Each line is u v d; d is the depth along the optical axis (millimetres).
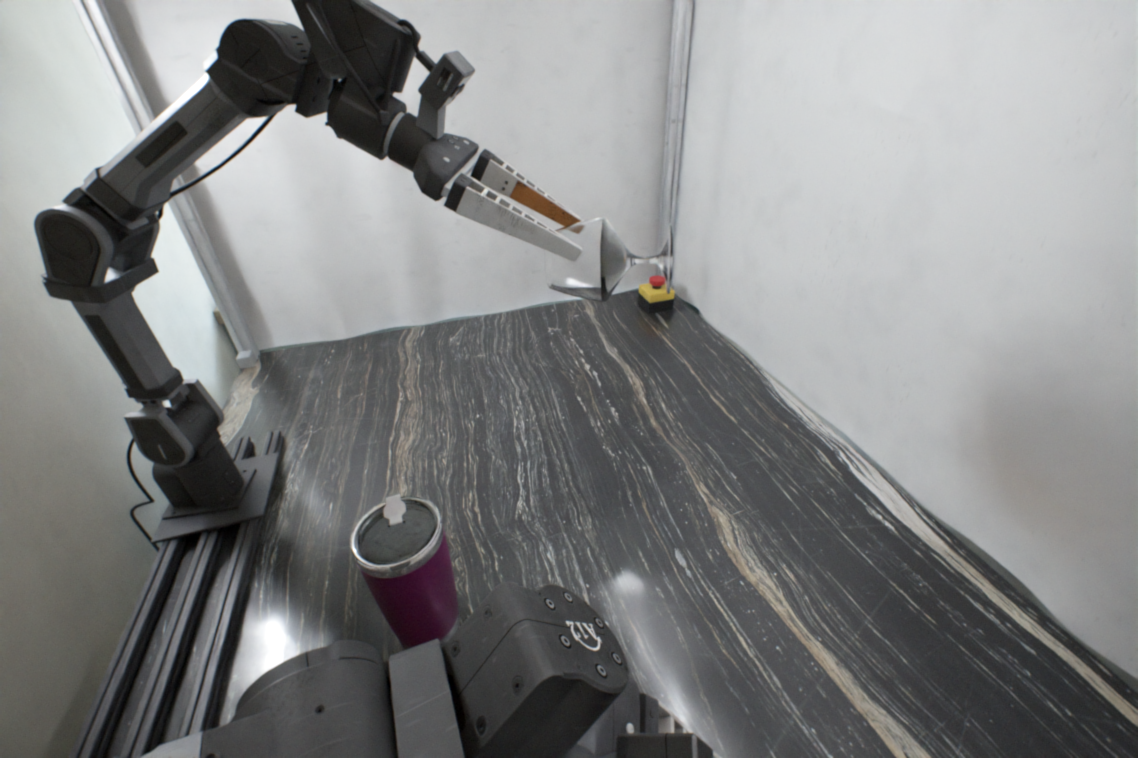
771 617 596
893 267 711
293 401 977
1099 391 515
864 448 827
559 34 1004
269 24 418
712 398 958
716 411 925
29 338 731
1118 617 530
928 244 655
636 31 1048
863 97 703
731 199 1030
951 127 600
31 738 620
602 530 707
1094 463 531
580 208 1207
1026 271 549
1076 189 494
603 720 287
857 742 490
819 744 489
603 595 624
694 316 1239
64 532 727
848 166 749
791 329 938
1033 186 529
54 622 682
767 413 917
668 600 617
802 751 484
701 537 693
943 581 631
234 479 731
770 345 1004
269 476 772
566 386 1001
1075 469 549
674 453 834
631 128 1149
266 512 746
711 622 593
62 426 760
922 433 713
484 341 1157
